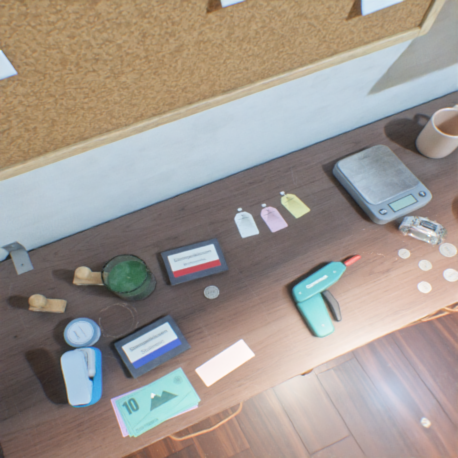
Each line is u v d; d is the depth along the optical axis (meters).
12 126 0.536
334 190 0.892
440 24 0.743
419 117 0.968
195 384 0.736
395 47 0.751
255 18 0.540
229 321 0.780
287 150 0.947
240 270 0.821
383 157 0.885
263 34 0.571
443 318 1.580
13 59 0.451
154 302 0.797
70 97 0.532
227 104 0.699
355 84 0.809
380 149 0.893
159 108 0.621
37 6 0.410
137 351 0.745
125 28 0.473
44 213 0.769
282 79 0.670
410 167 0.913
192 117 0.691
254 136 0.830
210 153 0.820
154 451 1.410
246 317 0.783
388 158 0.884
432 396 1.468
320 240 0.845
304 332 0.770
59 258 0.837
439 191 0.887
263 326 0.776
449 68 0.910
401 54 0.780
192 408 0.719
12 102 0.502
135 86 0.561
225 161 0.874
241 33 0.553
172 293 0.804
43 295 0.806
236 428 1.435
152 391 0.730
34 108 0.524
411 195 0.850
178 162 0.801
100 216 0.867
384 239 0.844
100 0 0.431
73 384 0.676
